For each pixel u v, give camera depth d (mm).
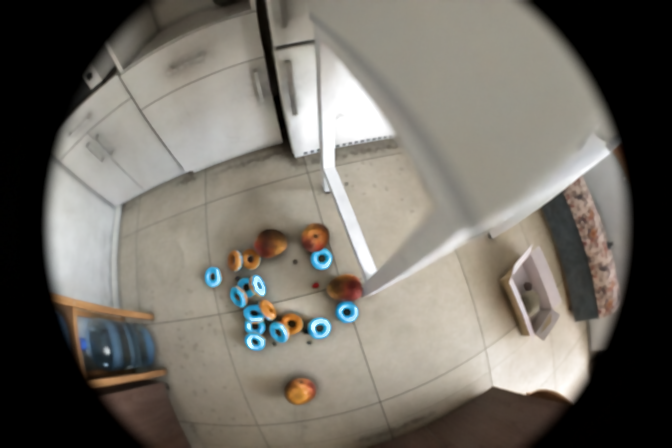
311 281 1017
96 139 548
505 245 1097
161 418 501
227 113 885
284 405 789
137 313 759
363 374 863
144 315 812
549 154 81
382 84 252
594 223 700
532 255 960
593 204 738
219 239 1073
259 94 822
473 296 994
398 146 1312
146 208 1127
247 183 1193
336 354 898
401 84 205
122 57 377
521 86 80
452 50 117
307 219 1124
